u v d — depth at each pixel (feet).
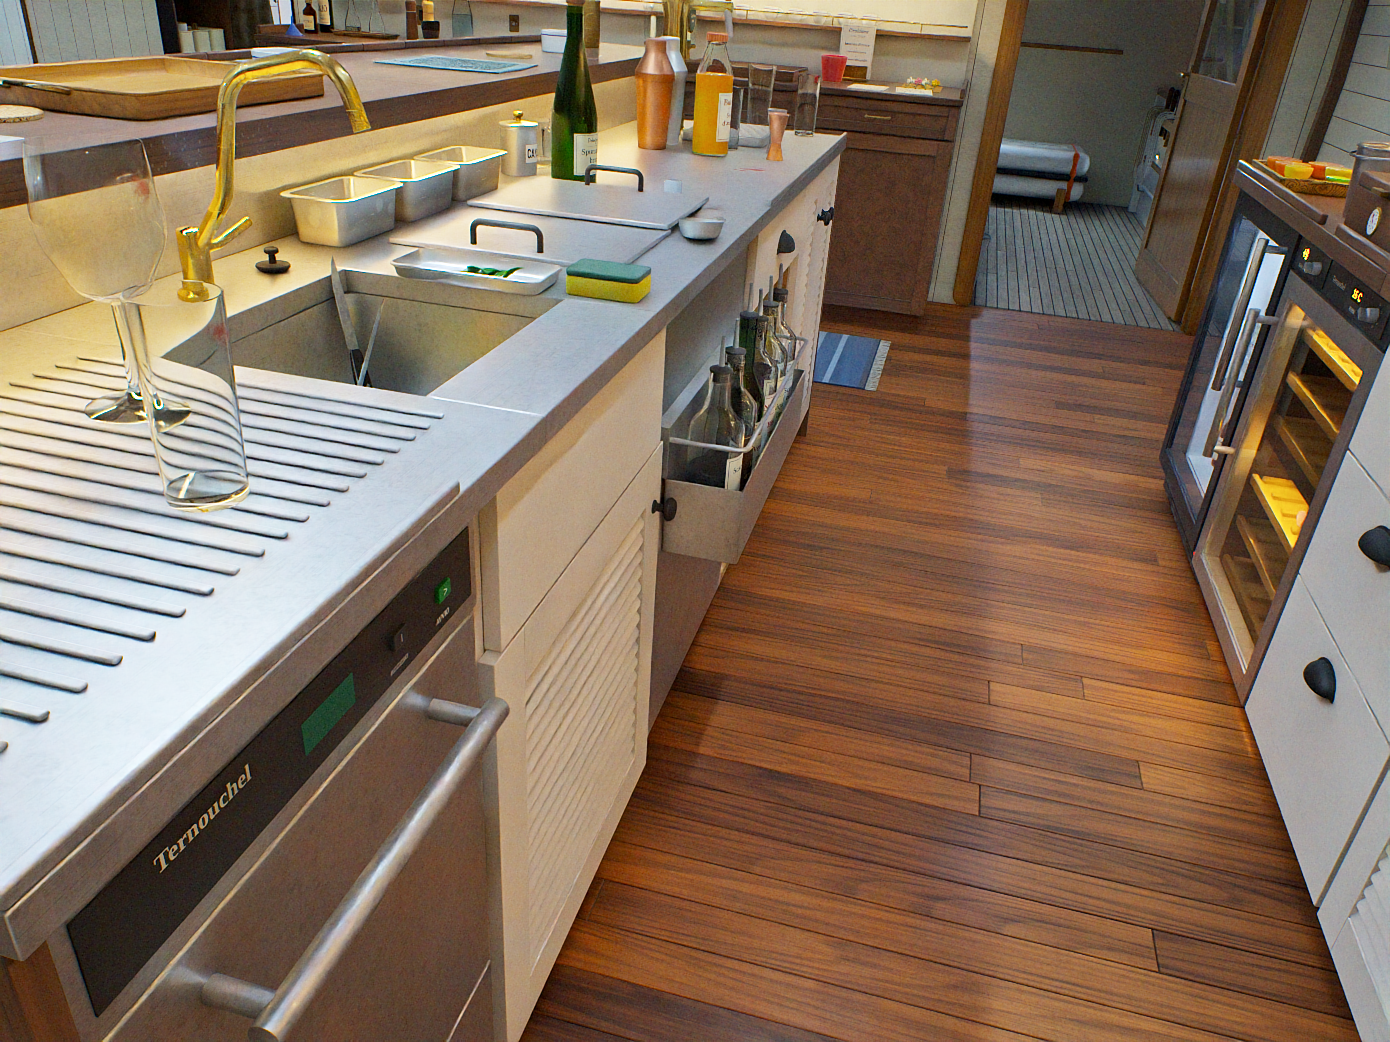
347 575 2.125
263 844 2.087
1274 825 5.982
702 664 7.015
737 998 4.730
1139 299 16.658
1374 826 4.572
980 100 14.327
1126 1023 4.749
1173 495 9.014
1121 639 7.638
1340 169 7.740
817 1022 4.648
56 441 2.682
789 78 13.238
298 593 2.125
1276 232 7.462
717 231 5.153
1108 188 24.309
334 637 2.095
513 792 3.498
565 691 3.926
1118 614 7.953
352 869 2.503
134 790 1.592
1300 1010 4.874
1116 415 11.840
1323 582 5.574
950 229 15.186
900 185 13.306
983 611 7.860
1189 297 14.992
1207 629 7.844
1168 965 5.054
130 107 3.671
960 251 15.252
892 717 6.639
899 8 14.045
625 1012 4.629
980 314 15.245
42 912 1.451
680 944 4.979
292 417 2.894
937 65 14.238
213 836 1.909
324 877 2.374
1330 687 5.216
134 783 1.589
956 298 15.569
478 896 3.426
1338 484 5.608
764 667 7.032
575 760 4.231
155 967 1.818
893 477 9.922
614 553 4.319
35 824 1.531
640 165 7.143
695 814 5.753
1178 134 16.637
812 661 7.130
